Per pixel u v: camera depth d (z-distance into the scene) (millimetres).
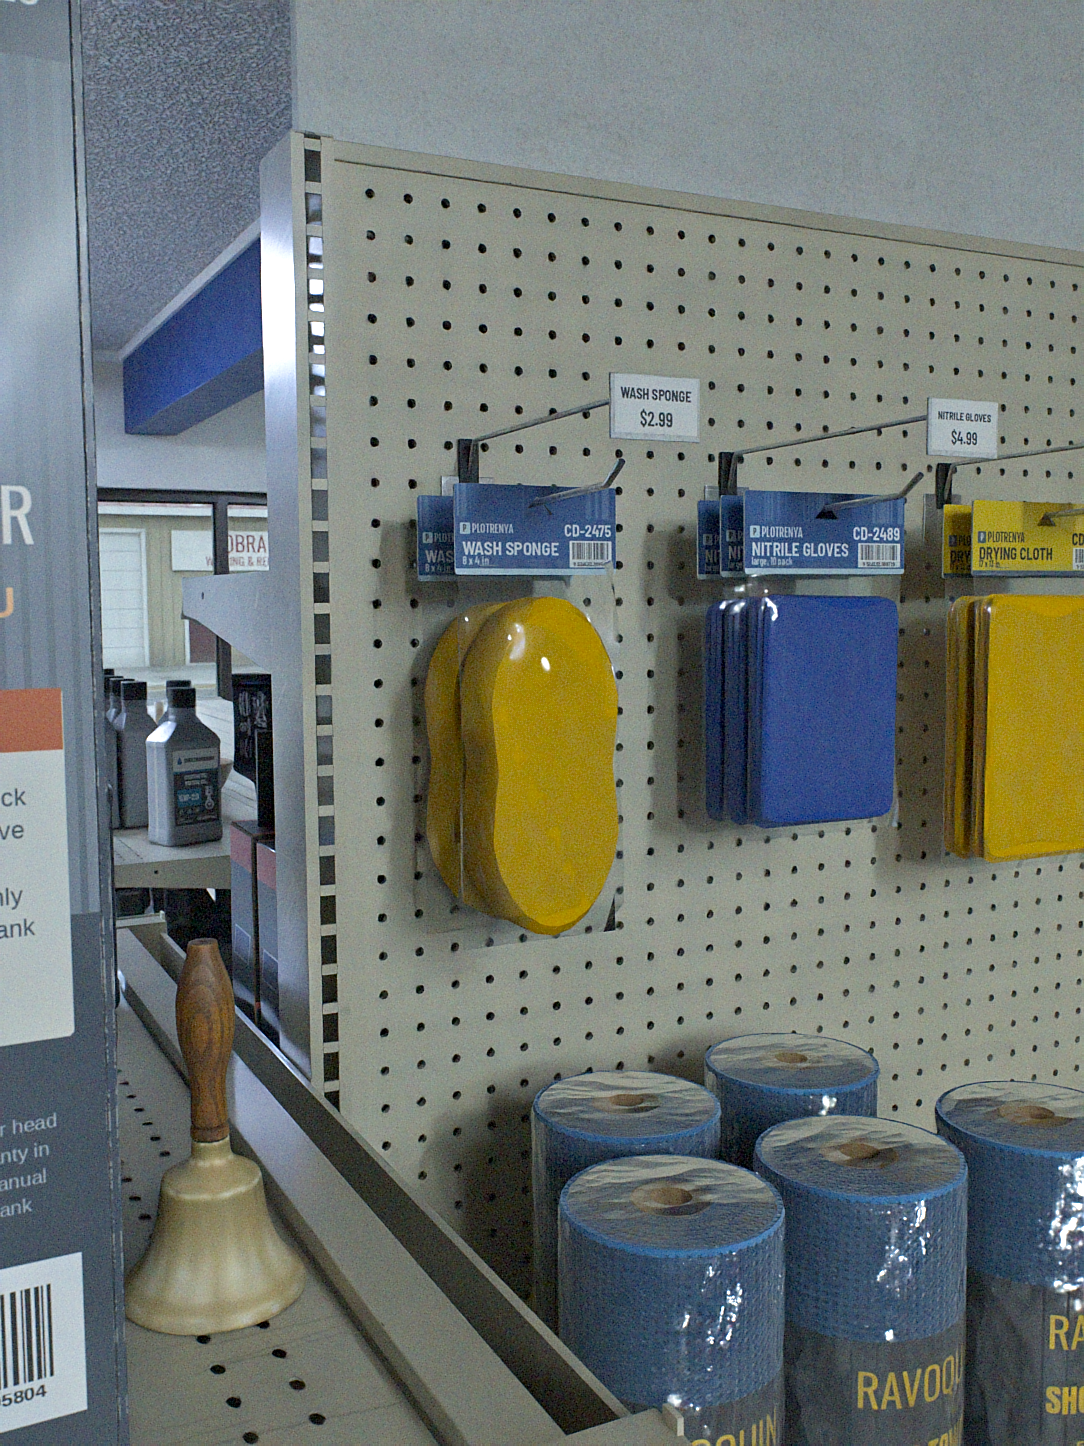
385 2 867
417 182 860
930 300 1056
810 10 1011
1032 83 1113
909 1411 687
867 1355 683
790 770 871
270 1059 927
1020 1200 737
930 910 1095
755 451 944
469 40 894
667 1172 708
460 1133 921
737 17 983
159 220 3564
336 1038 896
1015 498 1104
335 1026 897
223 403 4640
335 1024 897
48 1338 479
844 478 1026
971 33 1081
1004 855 969
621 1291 632
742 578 917
